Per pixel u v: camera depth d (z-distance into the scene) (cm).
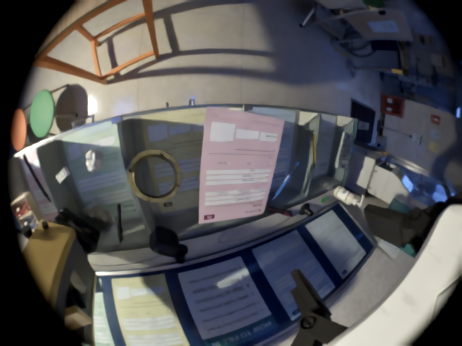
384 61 219.7
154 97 87.4
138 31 58.9
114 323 16.4
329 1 57.2
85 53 42.8
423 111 163.9
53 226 11.3
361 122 222.5
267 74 118.3
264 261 46.5
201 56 90.0
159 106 91.7
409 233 5.2
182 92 95.5
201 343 21.7
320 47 129.1
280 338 25.4
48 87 31.0
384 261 43.3
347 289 37.5
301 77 134.2
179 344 19.6
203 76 97.4
